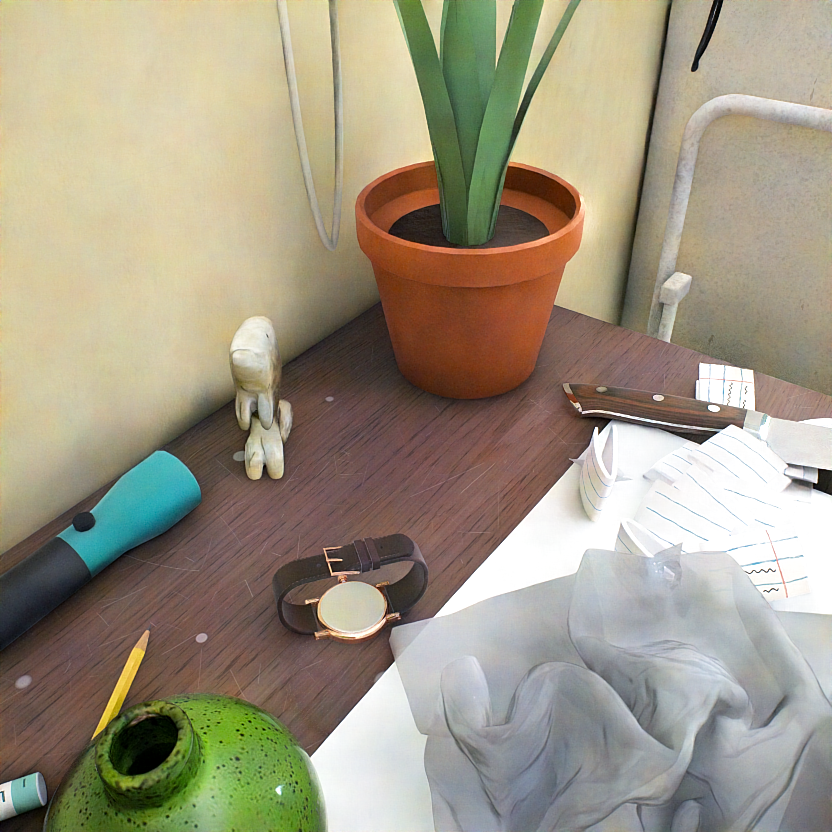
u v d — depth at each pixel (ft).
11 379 1.504
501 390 1.956
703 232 3.631
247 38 1.655
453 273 1.661
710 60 3.246
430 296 1.741
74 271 1.529
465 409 1.933
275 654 1.405
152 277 1.681
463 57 1.532
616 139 3.324
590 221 3.413
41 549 1.462
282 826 0.942
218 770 0.936
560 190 1.907
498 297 1.728
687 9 3.200
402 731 1.284
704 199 3.551
